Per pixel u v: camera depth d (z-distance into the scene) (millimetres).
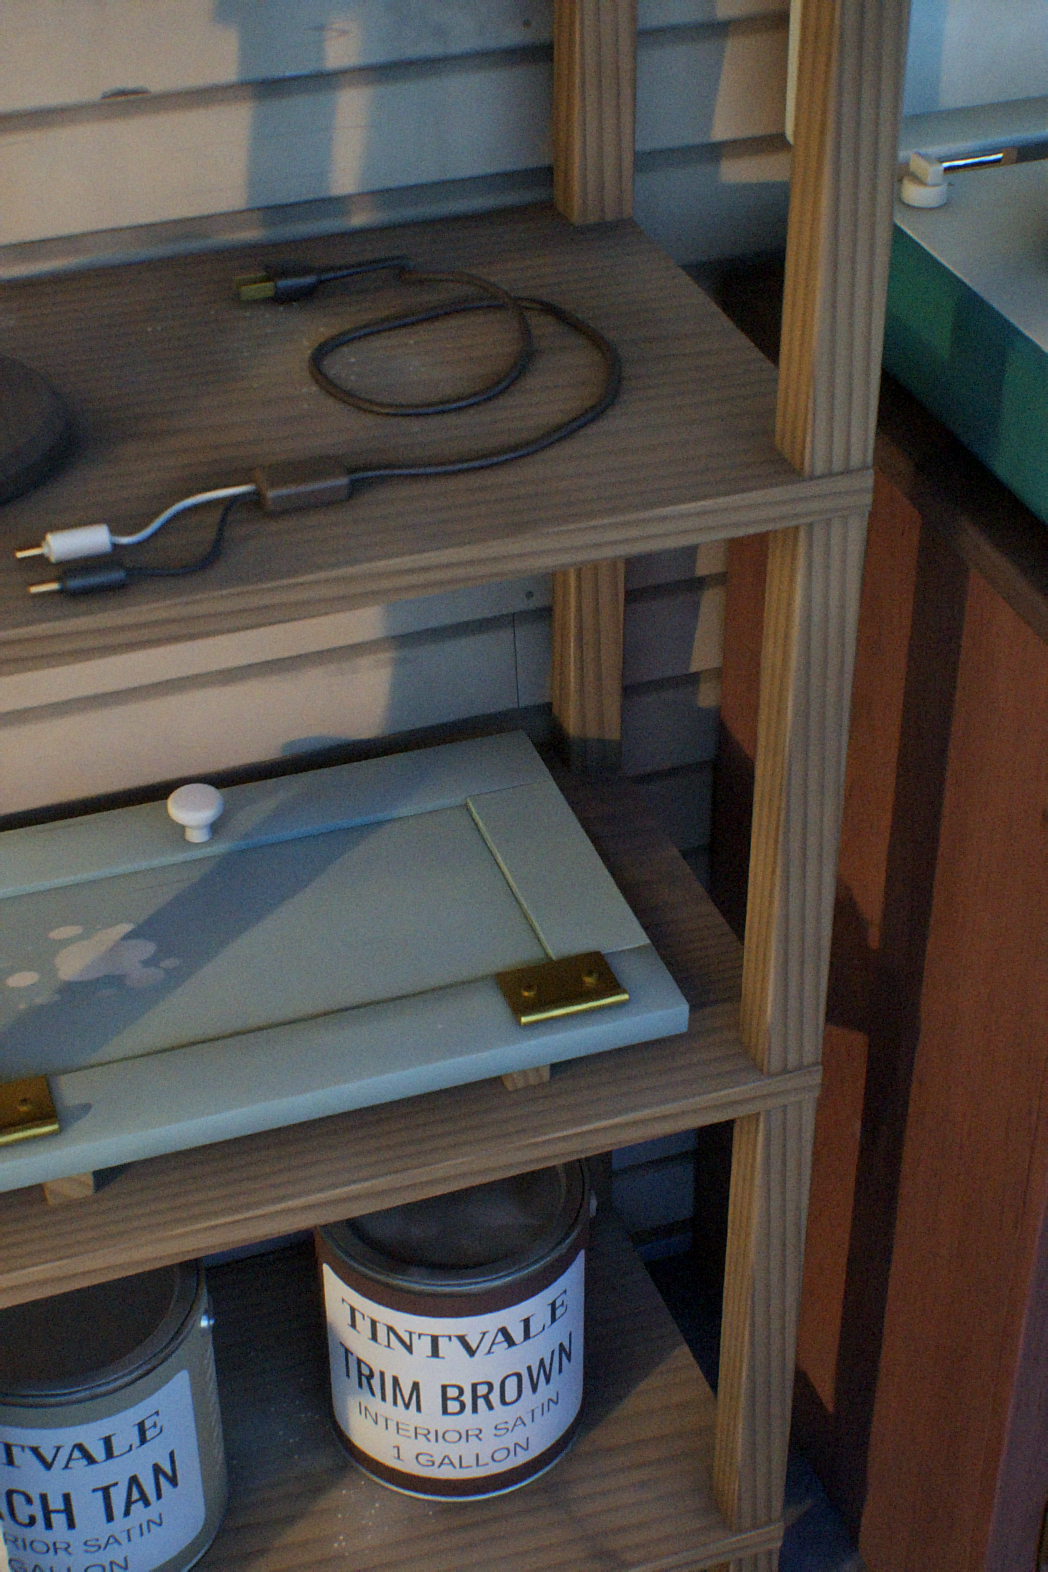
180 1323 1470
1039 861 1262
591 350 1252
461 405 1200
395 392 1217
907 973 1443
